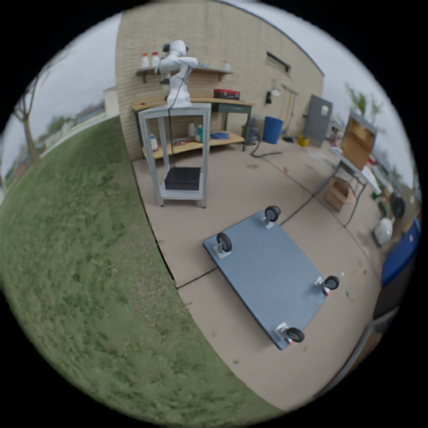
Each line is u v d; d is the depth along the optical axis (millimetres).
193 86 1508
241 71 1522
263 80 1780
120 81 946
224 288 798
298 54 1108
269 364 394
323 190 1598
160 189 1145
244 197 1380
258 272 744
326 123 2712
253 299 635
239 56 1228
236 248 858
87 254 842
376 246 823
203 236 1065
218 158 1955
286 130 3181
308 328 517
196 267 895
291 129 3355
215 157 1975
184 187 1175
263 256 815
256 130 2155
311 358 315
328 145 4743
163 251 966
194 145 1757
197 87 1554
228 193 1413
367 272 640
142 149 1724
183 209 1249
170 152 1598
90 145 3013
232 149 2233
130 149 1779
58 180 1728
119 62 692
